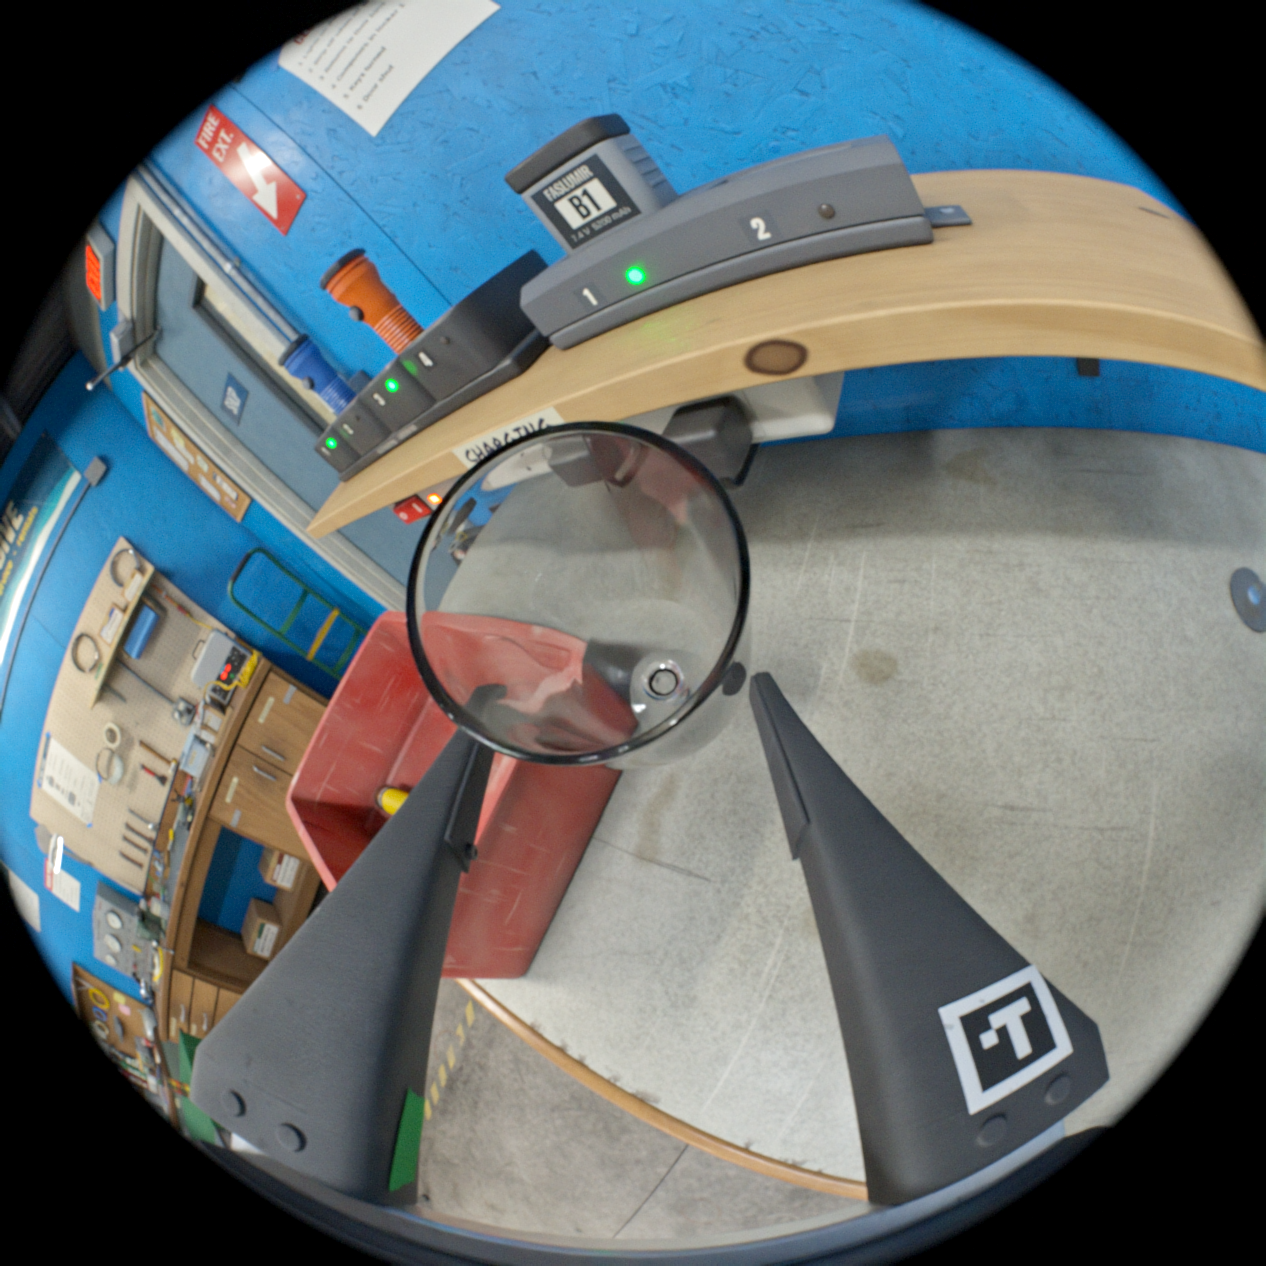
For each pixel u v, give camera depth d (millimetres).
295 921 1725
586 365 201
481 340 246
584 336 224
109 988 717
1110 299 62
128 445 1233
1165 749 163
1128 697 196
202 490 1631
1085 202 89
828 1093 172
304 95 168
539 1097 960
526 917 311
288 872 1799
